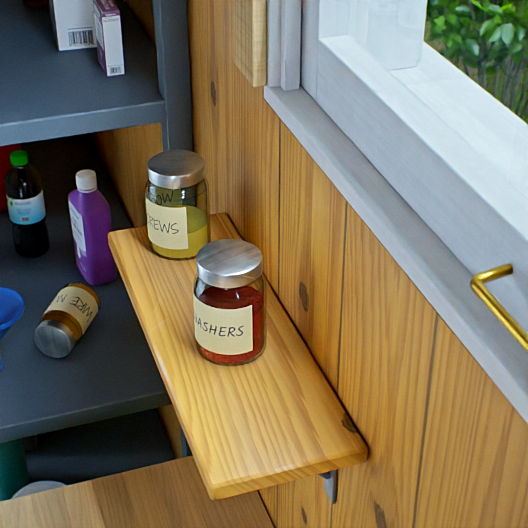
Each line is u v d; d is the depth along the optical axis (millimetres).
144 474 1412
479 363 692
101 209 1747
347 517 1033
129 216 2028
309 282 1012
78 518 1346
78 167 2184
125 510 1358
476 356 694
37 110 1304
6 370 1628
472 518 748
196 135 1357
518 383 650
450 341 729
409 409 825
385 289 827
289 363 1028
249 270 970
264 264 1156
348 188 865
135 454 2009
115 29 1358
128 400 1572
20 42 1493
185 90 1327
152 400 1587
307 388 997
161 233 1161
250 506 1364
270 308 1105
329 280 954
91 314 1681
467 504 752
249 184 1155
